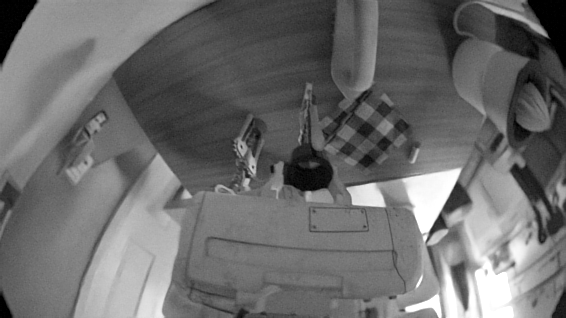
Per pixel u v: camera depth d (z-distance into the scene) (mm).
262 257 116
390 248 115
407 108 263
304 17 186
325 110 292
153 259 872
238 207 135
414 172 366
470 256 1554
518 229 638
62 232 325
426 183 428
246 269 109
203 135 350
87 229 455
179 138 358
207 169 421
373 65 161
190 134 349
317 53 225
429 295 308
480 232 1168
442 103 236
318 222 129
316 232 124
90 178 504
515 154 549
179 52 225
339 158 364
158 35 197
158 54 223
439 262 1974
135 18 101
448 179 405
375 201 502
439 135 285
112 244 564
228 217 130
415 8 136
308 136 157
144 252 824
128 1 62
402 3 138
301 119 207
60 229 318
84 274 375
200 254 113
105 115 322
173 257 1034
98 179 547
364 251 117
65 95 123
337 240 121
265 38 214
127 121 352
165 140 364
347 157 355
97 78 192
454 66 171
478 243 1183
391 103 258
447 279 1680
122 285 603
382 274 103
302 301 2151
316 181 159
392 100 259
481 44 101
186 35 205
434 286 310
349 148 338
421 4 127
